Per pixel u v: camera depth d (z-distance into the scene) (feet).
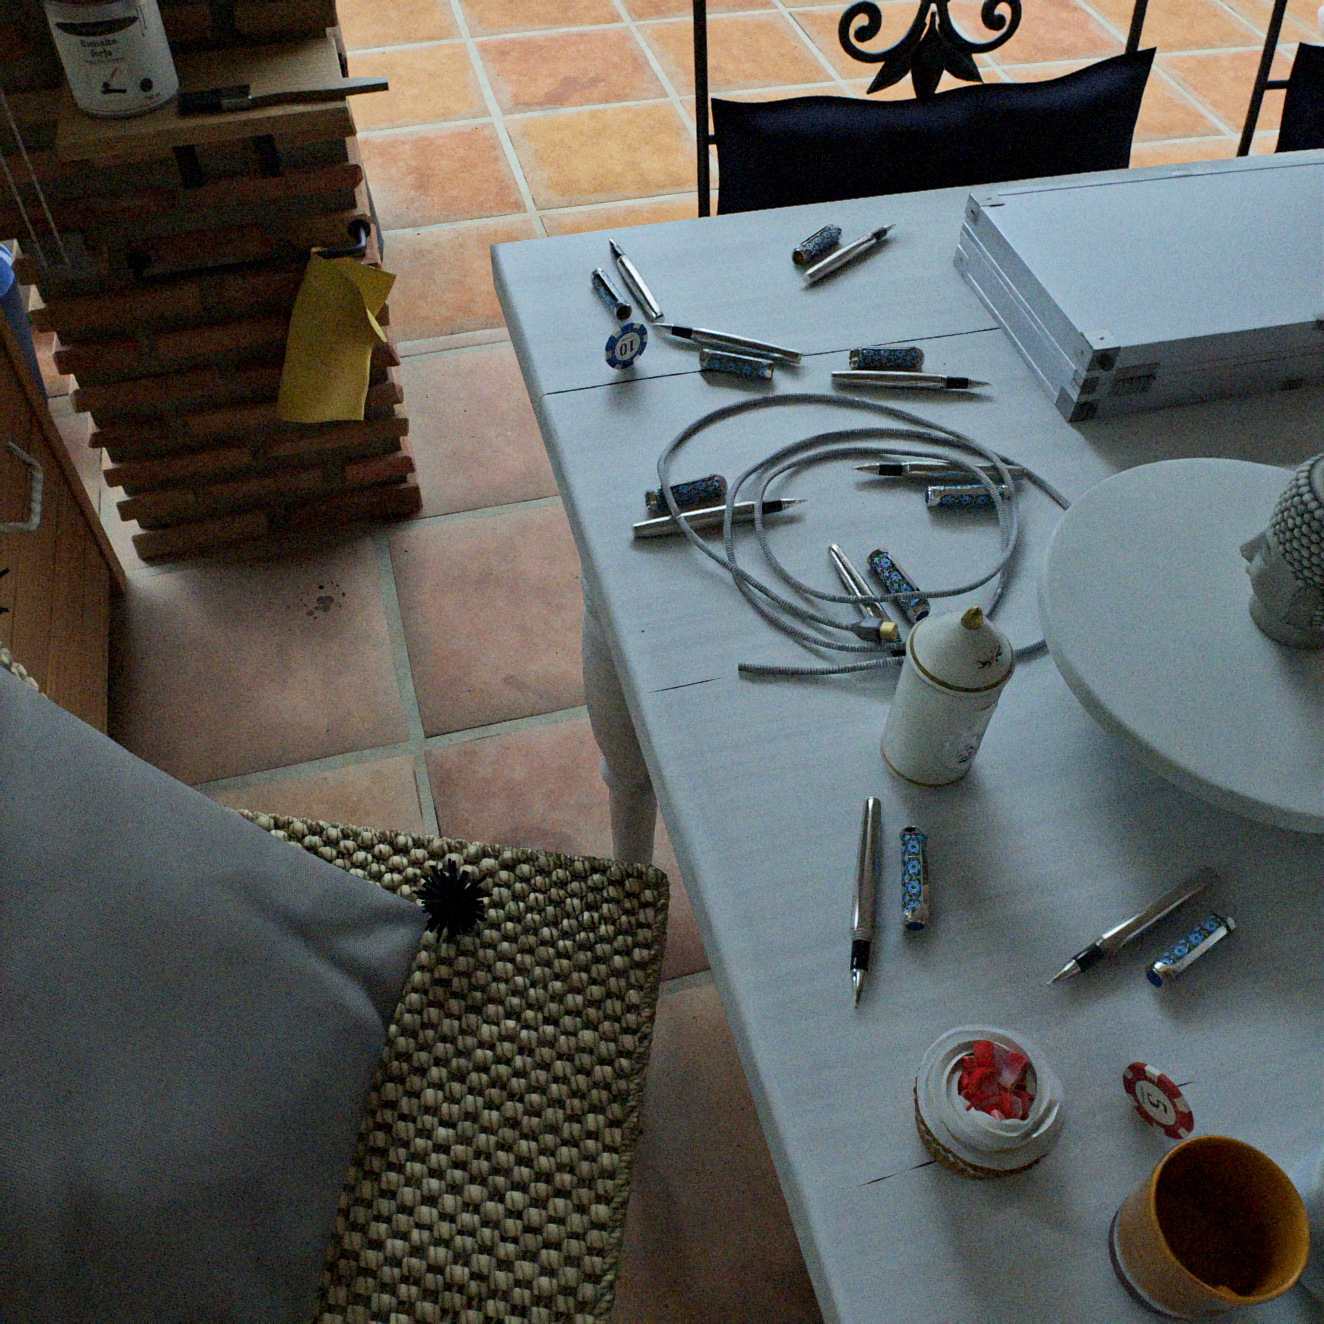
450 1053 2.866
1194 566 2.274
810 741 2.245
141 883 2.234
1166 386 2.829
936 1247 1.696
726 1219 4.065
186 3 4.058
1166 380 2.808
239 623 5.659
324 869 2.661
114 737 5.234
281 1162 2.263
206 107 3.854
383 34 9.572
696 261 3.214
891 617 2.441
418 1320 2.508
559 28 9.708
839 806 2.158
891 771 2.197
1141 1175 1.764
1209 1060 1.877
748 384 2.893
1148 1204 1.528
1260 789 1.959
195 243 4.720
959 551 2.563
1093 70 3.652
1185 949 1.948
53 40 3.993
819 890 2.052
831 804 2.160
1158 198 3.098
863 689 2.324
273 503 5.917
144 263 4.696
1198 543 2.313
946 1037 1.760
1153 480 2.422
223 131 3.859
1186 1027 1.911
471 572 5.898
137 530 5.798
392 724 5.321
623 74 9.209
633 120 8.750
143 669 5.473
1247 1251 1.626
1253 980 1.964
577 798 5.105
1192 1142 1.572
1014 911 2.035
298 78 4.030
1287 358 2.858
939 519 2.622
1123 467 2.747
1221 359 2.803
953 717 1.999
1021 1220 1.722
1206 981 1.961
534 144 8.495
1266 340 2.792
